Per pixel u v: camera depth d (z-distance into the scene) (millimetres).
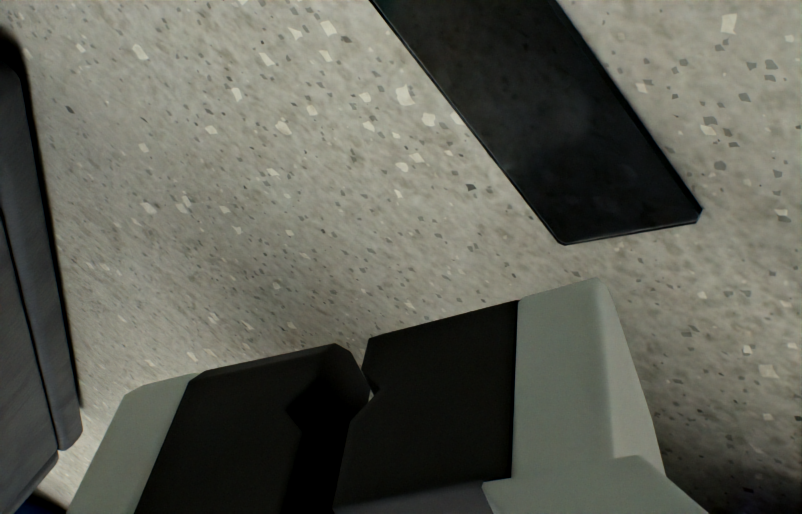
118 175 224
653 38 124
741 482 181
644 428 66
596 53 130
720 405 169
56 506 528
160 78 187
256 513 56
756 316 149
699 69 123
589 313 60
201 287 243
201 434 64
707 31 119
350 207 185
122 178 224
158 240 237
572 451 52
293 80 167
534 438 53
